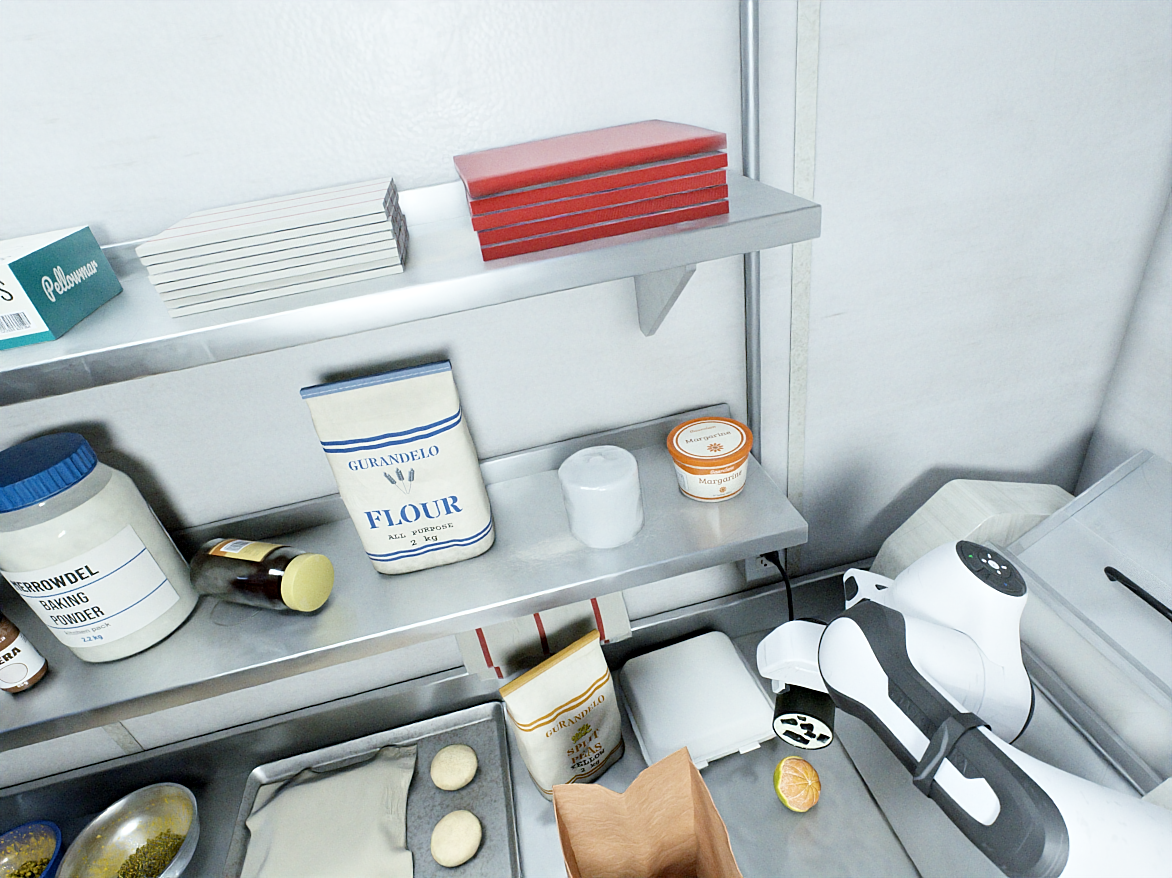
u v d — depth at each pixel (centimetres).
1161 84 91.1
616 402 98.3
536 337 90.4
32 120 66.8
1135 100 91.5
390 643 77.0
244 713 114.1
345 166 74.9
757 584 125.4
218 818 111.0
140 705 73.7
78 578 71.5
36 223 71.3
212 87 68.6
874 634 54.8
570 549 83.9
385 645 77.0
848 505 119.9
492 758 113.2
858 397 107.7
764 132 82.9
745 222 60.2
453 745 112.0
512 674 119.7
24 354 55.7
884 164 88.5
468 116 75.0
